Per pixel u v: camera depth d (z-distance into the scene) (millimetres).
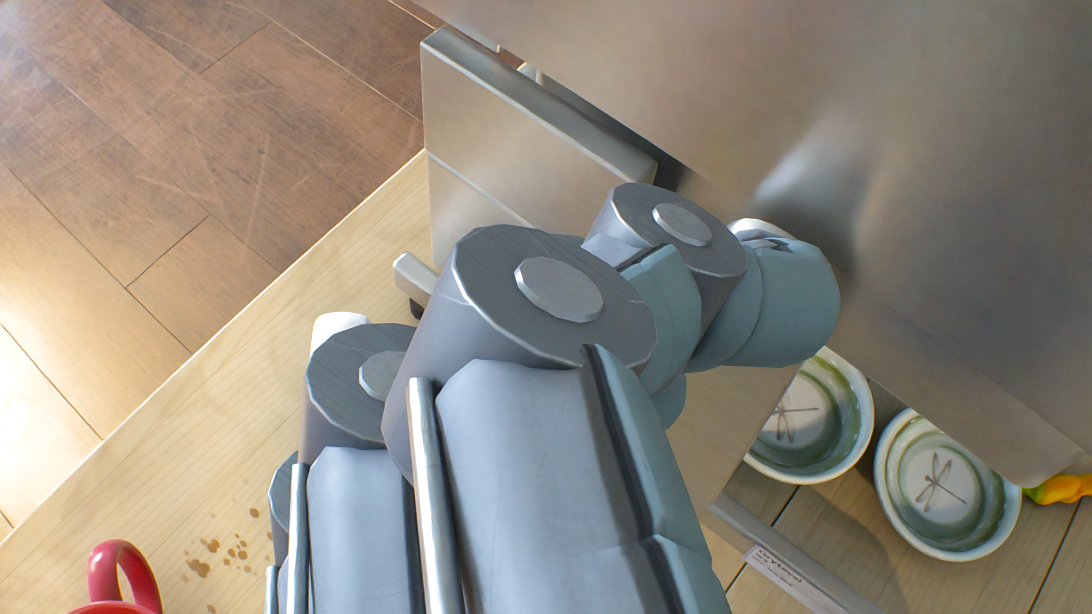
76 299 1399
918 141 241
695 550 51
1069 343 248
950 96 223
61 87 1623
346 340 91
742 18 254
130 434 491
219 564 459
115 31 1702
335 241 563
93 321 1381
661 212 85
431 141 412
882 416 524
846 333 362
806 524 489
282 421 502
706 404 379
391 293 547
